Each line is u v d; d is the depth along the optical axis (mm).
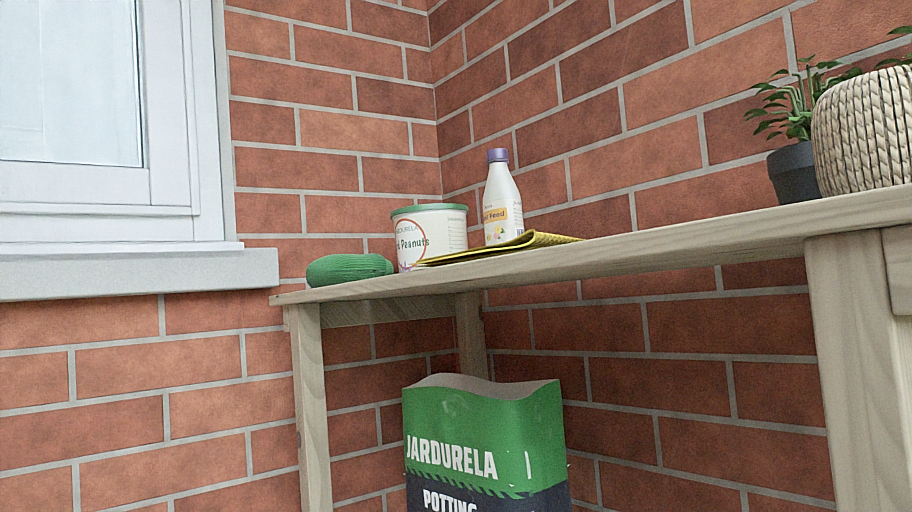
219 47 1005
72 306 818
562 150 924
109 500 818
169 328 884
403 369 1101
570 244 411
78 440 806
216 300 926
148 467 849
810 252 297
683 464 767
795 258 650
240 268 908
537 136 968
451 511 769
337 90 1084
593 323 883
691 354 754
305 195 1028
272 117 1009
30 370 784
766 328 677
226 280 894
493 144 1059
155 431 859
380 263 845
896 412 269
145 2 955
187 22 989
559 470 733
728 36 704
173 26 975
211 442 900
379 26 1151
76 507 796
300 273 1008
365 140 1106
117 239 911
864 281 278
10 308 779
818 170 353
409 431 845
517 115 1006
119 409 837
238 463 919
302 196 1024
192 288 866
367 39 1132
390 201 1123
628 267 525
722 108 713
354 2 1124
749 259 584
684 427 765
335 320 928
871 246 275
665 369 785
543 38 951
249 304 954
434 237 928
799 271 647
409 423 847
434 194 1182
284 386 972
